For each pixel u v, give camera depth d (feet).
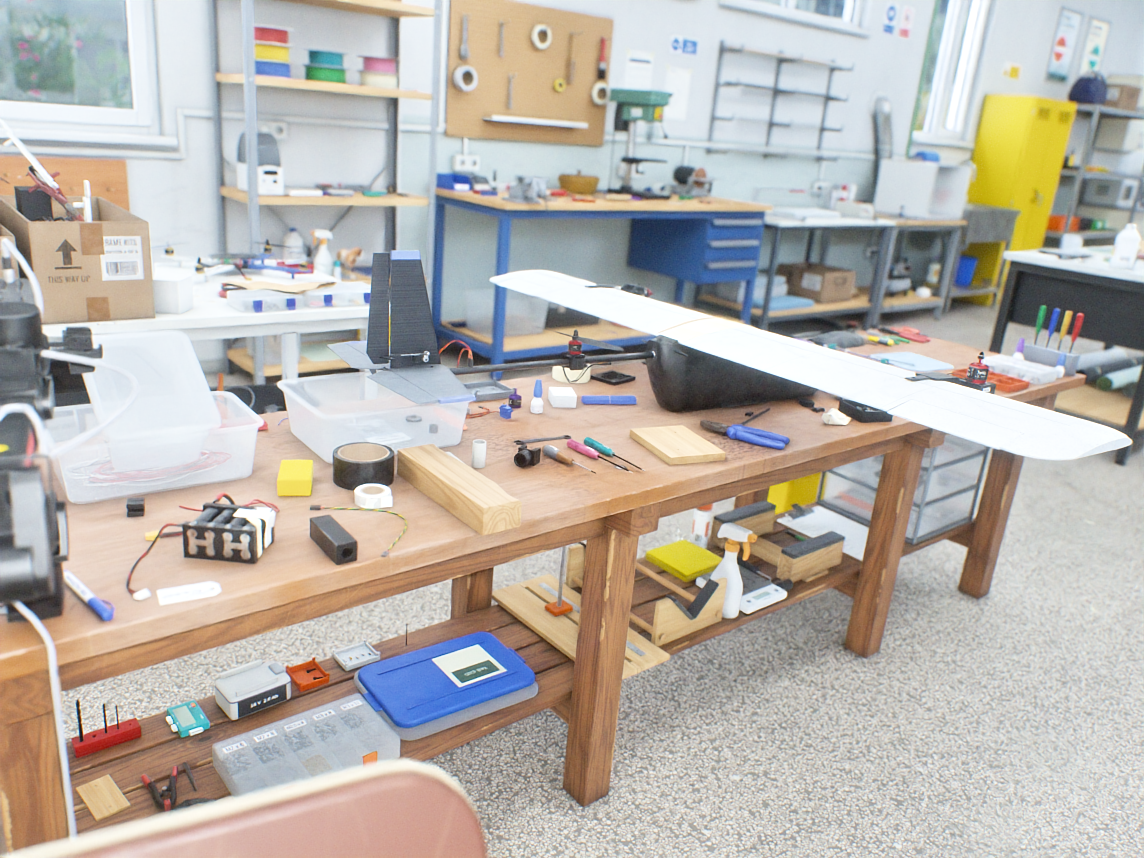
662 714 7.035
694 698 7.267
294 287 8.318
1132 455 14.346
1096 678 8.046
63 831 3.728
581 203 15.137
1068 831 6.181
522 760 6.402
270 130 13.690
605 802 6.076
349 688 5.788
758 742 6.809
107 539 4.020
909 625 8.662
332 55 13.008
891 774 6.588
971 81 25.915
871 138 23.461
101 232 6.996
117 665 3.737
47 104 12.155
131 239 7.140
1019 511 11.681
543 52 16.374
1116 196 31.145
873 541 7.786
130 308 7.291
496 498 4.430
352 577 4.002
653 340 6.348
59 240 6.844
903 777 6.568
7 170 11.765
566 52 16.684
